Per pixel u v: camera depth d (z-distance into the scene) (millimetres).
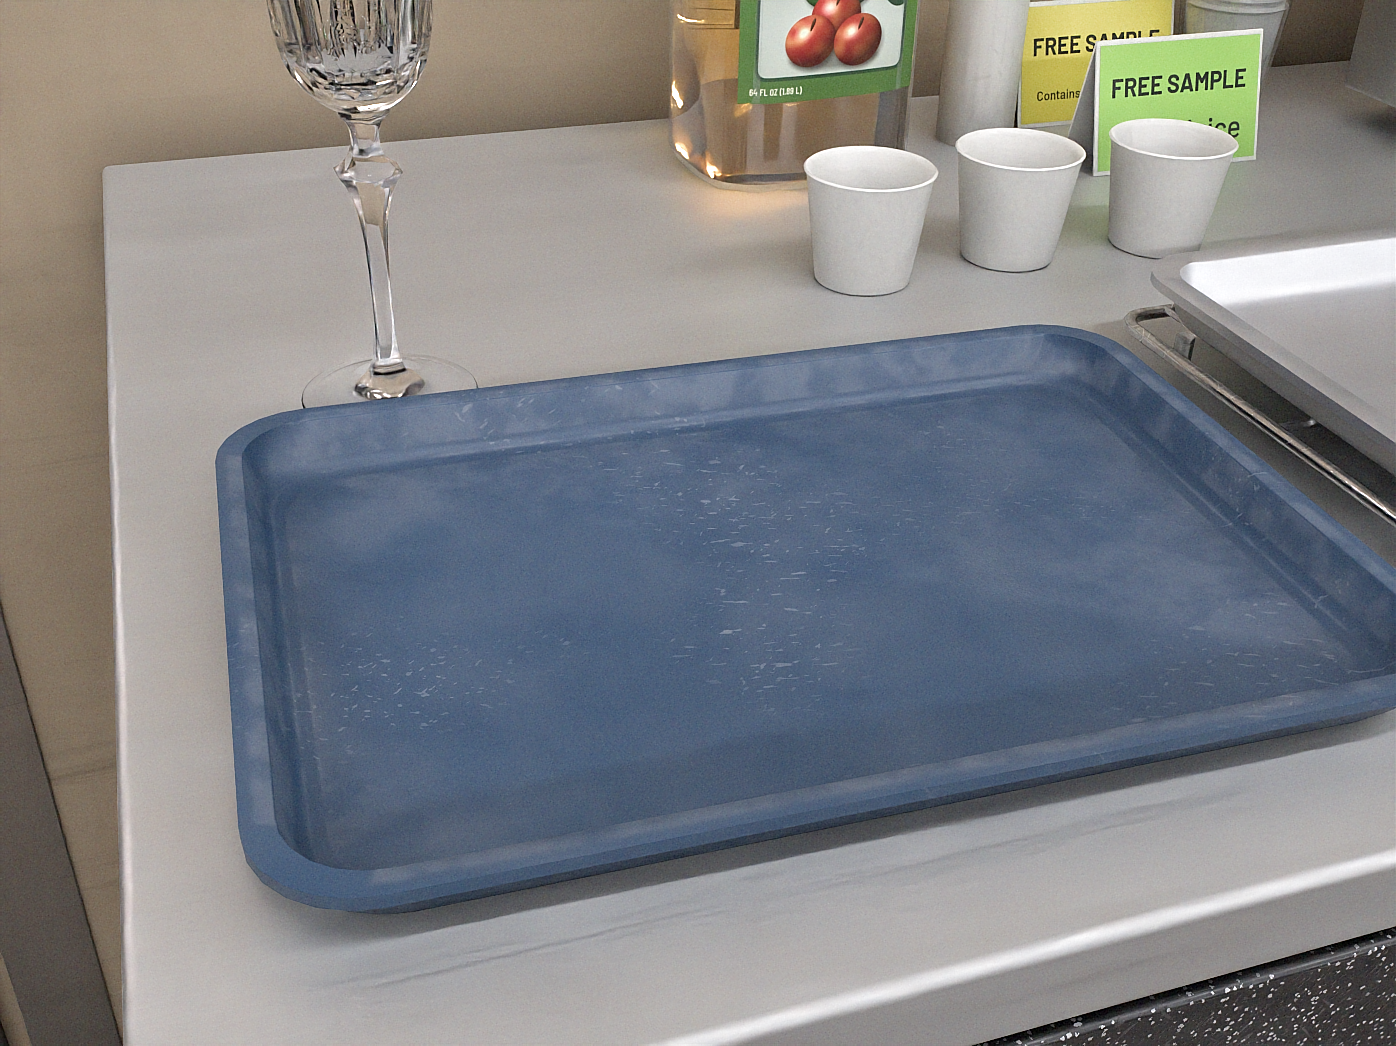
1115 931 370
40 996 1120
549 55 888
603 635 461
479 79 882
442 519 515
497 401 550
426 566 491
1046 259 715
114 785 1049
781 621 469
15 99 807
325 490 529
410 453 545
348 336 641
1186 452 545
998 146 728
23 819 1036
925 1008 358
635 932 365
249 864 356
